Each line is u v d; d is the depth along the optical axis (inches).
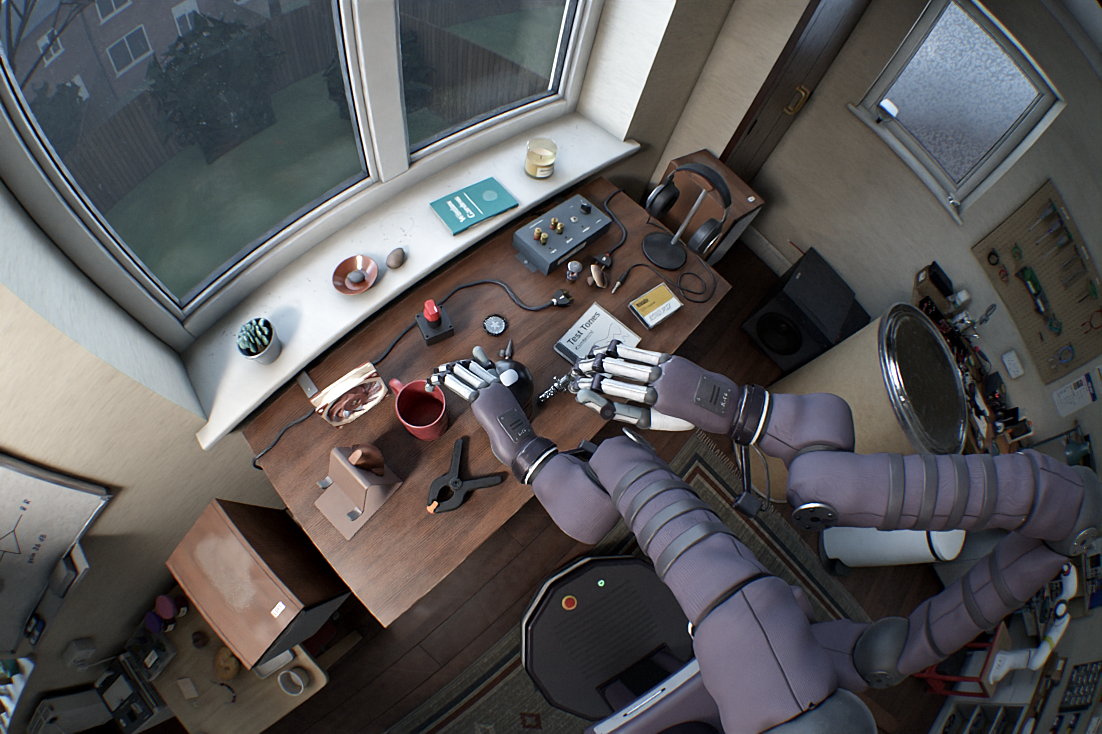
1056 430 36.69
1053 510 5.38
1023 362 41.82
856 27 36.42
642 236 37.76
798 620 7.52
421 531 25.34
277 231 26.38
